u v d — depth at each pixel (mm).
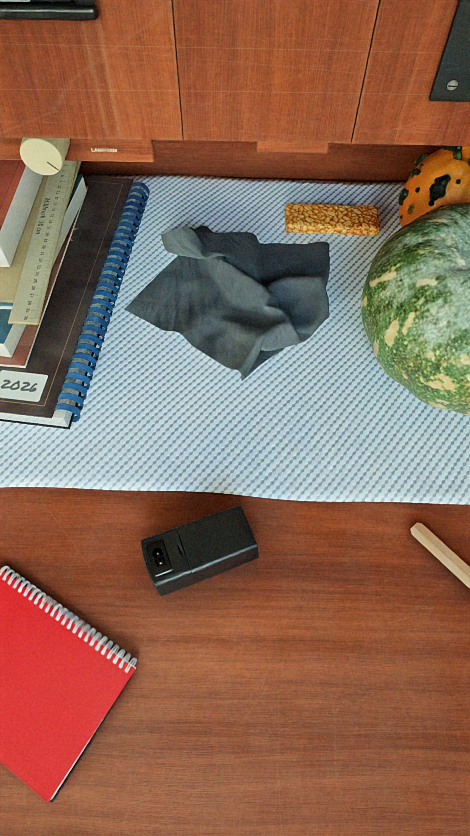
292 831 393
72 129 410
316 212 695
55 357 574
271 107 391
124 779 409
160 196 732
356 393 577
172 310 631
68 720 422
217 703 434
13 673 438
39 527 506
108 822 396
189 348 606
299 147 420
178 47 358
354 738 422
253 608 471
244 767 413
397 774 411
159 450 543
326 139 411
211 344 607
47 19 339
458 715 430
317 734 424
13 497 520
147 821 396
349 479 528
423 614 468
